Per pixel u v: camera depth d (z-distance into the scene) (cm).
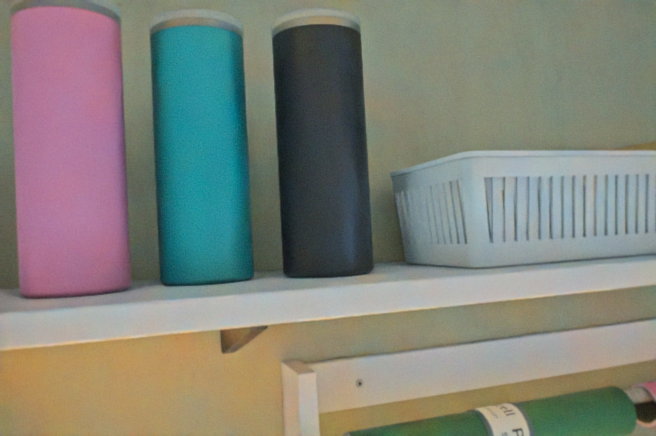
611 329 69.0
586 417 56.7
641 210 48.8
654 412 64.1
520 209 44.8
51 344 30.9
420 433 51.8
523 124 67.5
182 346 54.3
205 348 54.9
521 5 68.1
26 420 49.8
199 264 42.3
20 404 49.7
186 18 42.7
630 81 73.0
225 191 43.2
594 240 47.3
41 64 37.7
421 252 52.3
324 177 43.6
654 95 74.2
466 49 65.4
